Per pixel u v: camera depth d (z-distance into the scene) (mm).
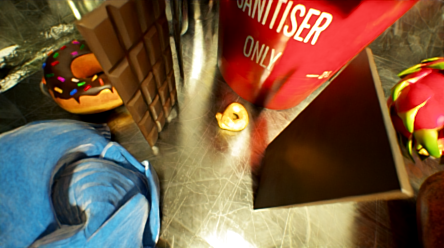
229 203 142
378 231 145
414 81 182
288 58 132
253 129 185
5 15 373
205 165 157
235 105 186
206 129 178
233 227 133
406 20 233
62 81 142
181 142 166
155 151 158
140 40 95
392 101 201
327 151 73
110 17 70
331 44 115
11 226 77
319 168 74
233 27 150
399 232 147
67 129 98
